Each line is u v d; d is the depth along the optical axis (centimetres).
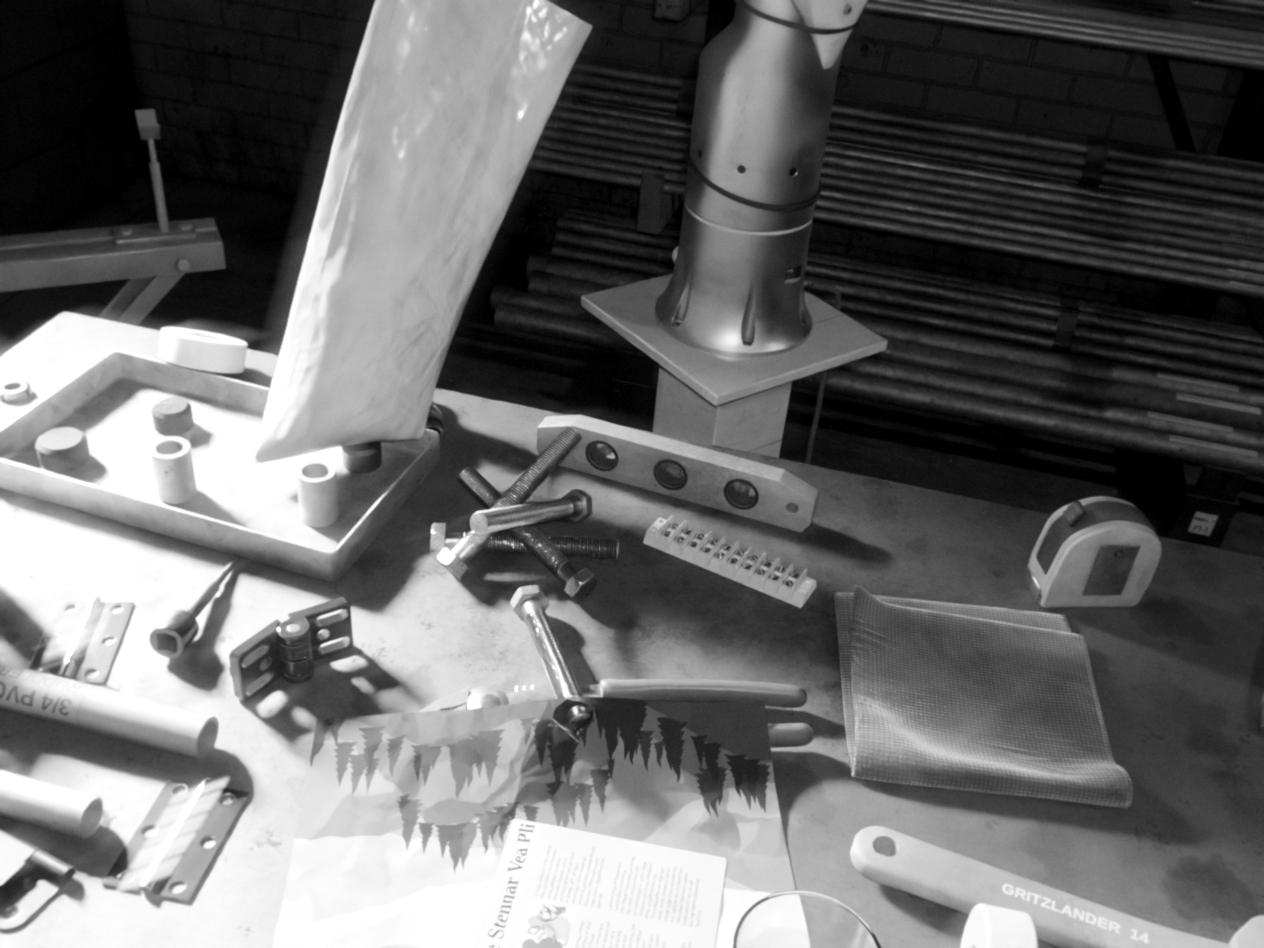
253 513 92.7
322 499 90.5
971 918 64.4
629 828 72.3
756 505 96.8
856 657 84.3
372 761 74.4
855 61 293.1
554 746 74.5
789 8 102.6
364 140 85.1
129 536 89.9
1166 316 281.0
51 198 318.1
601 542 91.5
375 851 69.7
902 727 79.4
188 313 293.0
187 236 218.6
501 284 318.2
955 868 69.3
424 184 86.5
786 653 85.6
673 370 118.4
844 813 74.7
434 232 88.4
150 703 73.7
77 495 90.6
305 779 73.4
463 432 104.2
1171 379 270.0
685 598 89.4
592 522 95.7
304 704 78.2
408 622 85.0
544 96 88.2
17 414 101.0
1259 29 219.4
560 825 72.0
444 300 91.7
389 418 94.1
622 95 276.6
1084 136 266.0
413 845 70.2
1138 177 261.4
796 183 112.8
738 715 77.5
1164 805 77.3
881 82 294.3
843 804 75.3
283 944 63.8
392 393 92.9
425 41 82.8
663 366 119.5
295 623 78.3
